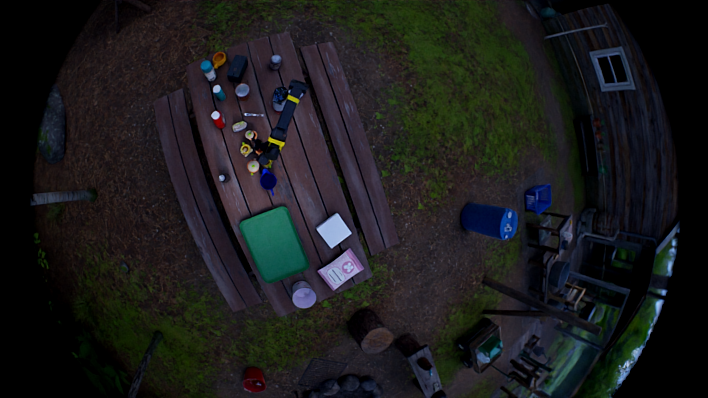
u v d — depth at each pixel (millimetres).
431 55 2571
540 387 7319
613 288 2869
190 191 1554
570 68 3621
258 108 1376
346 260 1604
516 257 3470
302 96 1456
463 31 2718
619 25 1548
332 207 1594
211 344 2055
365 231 2035
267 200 1456
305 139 1494
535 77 3375
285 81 1409
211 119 1285
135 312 1715
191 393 1948
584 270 4996
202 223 1606
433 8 2531
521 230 3433
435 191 2739
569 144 3987
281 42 1361
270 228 1475
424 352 2423
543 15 3462
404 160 2568
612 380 28525
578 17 2525
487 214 2497
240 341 2167
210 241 1637
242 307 1754
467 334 3285
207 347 2038
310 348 2435
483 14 2848
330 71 1804
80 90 1191
